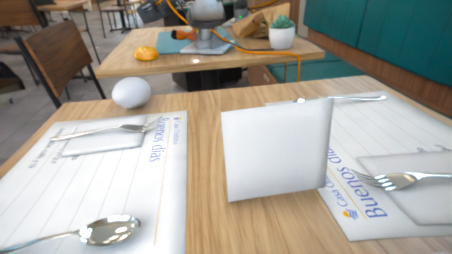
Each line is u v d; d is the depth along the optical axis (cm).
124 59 98.5
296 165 34.5
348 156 42.6
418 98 136.9
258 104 60.5
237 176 34.0
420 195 34.8
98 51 443.6
